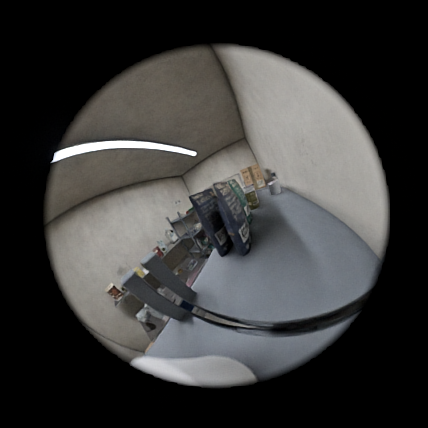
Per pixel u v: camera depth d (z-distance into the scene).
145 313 0.550
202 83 0.194
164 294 0.959
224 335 0.059
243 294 0.123
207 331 0.070
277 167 0.591
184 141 0.935
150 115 0.315
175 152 1.098
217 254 0.273
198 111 0.501
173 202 1.941
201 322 0.089
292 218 0.247
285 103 0.099
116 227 0.825
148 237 1.266
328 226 0.125
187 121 0.592
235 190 0.318
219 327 0.075
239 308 0.100
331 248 0.085
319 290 0.051
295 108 0.085
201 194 0.244
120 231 0.870
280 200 0.423
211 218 0.233
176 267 1.532
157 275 0.109
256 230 0.298
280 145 0.350
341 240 0.073
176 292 0.122
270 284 0.117
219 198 0.174
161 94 0.182
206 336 0.061
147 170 1.107
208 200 0.247
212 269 0.219
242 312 0.091
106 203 0.719
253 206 0.469
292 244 0.166
